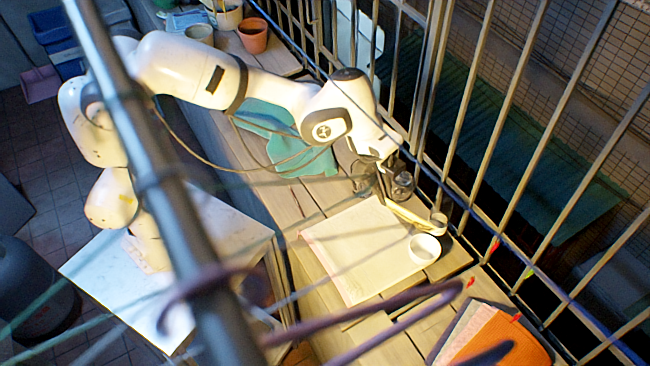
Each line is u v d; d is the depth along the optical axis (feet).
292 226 1.521
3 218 8.397
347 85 2.958
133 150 0.819
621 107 9.939
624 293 11.163
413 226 1.450
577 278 11.906
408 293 1.158
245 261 4.428
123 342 7.381
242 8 6.985
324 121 3.003
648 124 9.983
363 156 3.307
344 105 3.029
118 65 0.978
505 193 12.041
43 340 7.415
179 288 0.623
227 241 4.577
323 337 5.655
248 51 6.644
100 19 1.101
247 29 6.661
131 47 2.813
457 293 1.334
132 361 7.189
